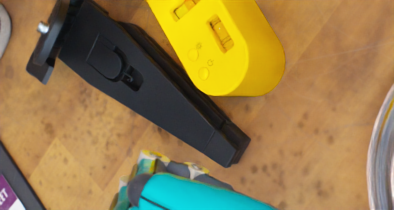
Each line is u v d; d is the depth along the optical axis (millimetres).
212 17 345
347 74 344
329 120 349
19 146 451
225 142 357
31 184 446
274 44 355
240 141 363
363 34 340
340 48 346
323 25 350
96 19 397
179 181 213
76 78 428
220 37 348
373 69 338
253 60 337
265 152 366
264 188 366
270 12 364
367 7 339
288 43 359
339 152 346
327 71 349
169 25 355
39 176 443
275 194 363
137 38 395
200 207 206
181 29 352
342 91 345
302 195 356
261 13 365
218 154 359
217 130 360
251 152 370
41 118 442
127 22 409
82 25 402
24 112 449
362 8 341
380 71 336
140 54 383
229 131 366
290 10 359
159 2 358
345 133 345
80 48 403
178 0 352
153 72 378
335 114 347
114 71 392
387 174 322
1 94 459
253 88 349
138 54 383
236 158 369
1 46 450
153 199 212
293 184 358
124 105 388
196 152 386
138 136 406
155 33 400
